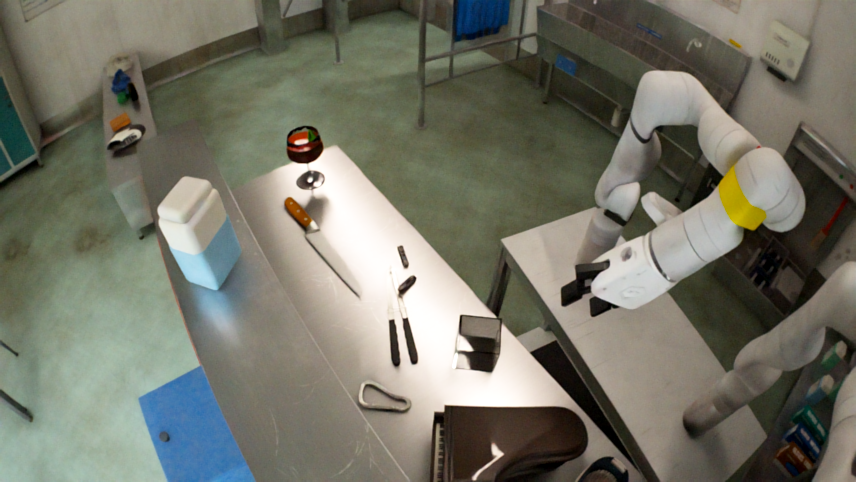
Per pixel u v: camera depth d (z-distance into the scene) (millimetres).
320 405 572
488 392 820
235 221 788
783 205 362
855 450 204
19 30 2360
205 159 911
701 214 450
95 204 2644
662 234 499
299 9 4127
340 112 3275
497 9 2776
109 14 2922
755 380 689
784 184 351
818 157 1716
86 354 1895
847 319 349
